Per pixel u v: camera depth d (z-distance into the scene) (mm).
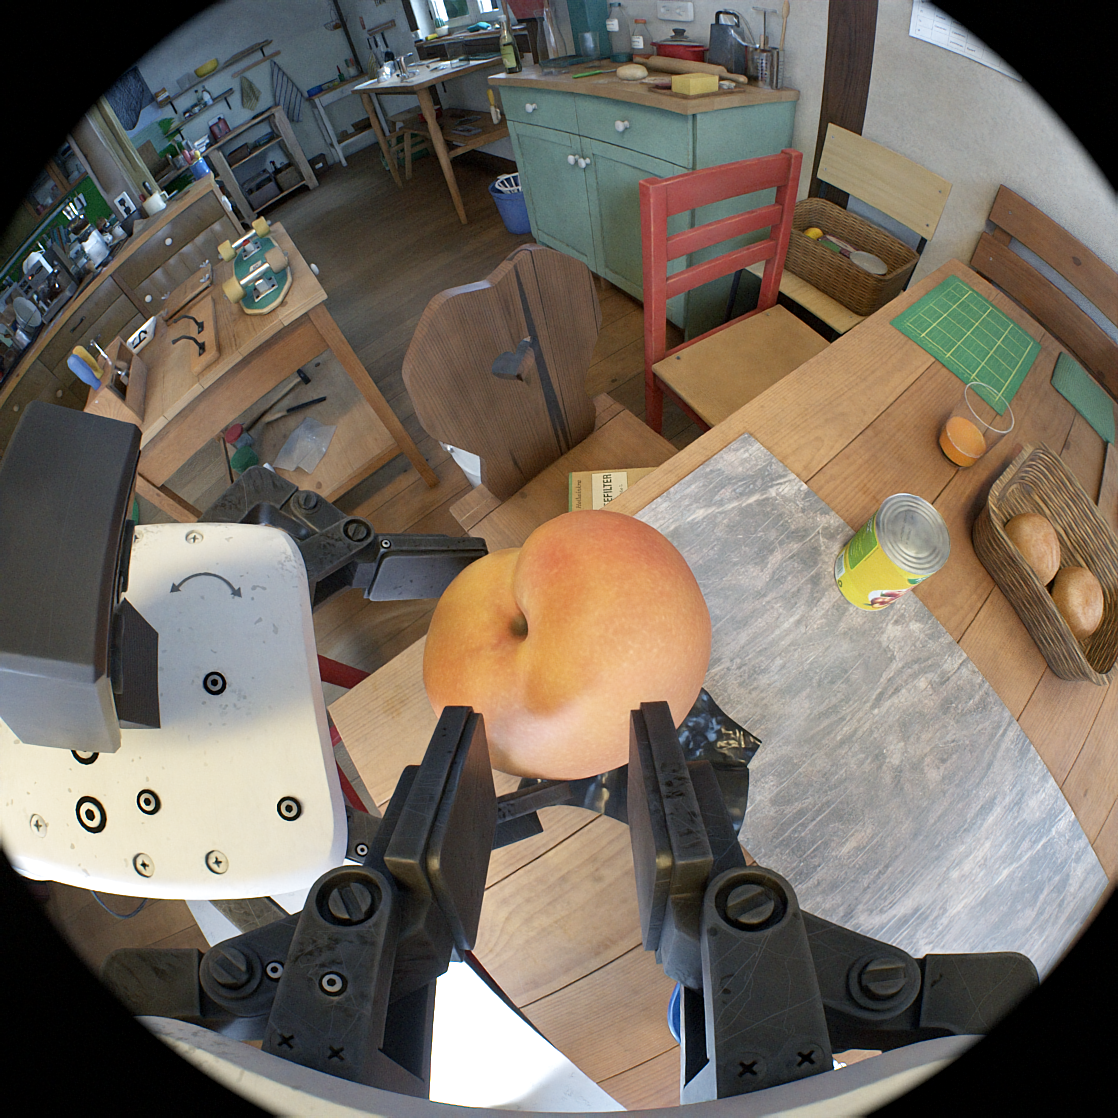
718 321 1575
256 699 91
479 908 69
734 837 61
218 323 836
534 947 325
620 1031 275
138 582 86
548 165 1436
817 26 631
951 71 466
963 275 619
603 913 334
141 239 1286
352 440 1279
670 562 122
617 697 106
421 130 2133
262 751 85
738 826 308
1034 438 461
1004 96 406
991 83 407
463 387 617
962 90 486
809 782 355
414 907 51
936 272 624
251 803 77
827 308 1002
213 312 852
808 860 325
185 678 82
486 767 88
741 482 489
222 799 74
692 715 373
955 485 453
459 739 78
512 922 338
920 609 401
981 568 408
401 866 51
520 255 525
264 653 98
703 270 829
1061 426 461
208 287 936
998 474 449
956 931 250
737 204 1160
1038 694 335
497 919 340
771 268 920
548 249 538
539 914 339
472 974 416
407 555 146
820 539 450
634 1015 283
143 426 727
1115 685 303
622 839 362
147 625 79
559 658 107
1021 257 686
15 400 1200
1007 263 714
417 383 560
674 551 132
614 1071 252
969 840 292
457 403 630
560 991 302
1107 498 390
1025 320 559
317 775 91
